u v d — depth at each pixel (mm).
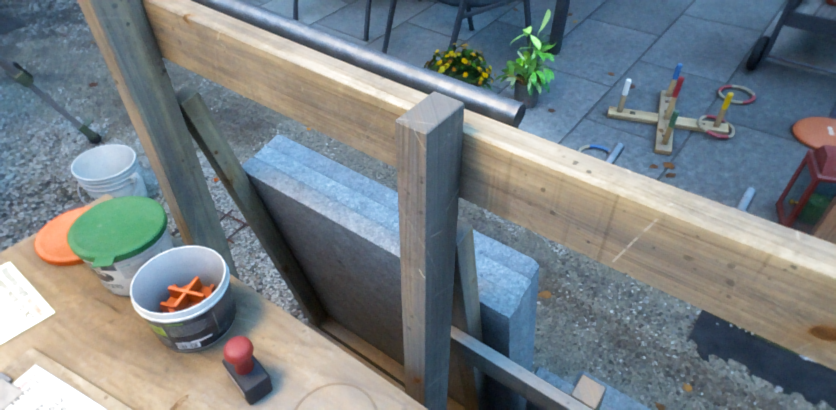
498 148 542
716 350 1617
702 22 3083
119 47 790
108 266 750
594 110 2508
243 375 672
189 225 1016
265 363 722
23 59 2861
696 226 462
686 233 471
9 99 2601
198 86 2683
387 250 933
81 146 2352
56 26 3120
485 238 941
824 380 1551
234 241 1952
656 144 2283
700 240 467
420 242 597
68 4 3328
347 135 678
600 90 2624
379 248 948
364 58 681
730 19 3097
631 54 2857
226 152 1017
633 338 1649
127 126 2452
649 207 478
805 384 1543
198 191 1001
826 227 1674
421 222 575
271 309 783
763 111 2472
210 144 981
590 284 1794
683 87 2626
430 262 623
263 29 771
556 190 528
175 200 972
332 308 1460
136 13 790
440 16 3216
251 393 666
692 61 2792
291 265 1317
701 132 2373
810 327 454
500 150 542
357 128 658
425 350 732
